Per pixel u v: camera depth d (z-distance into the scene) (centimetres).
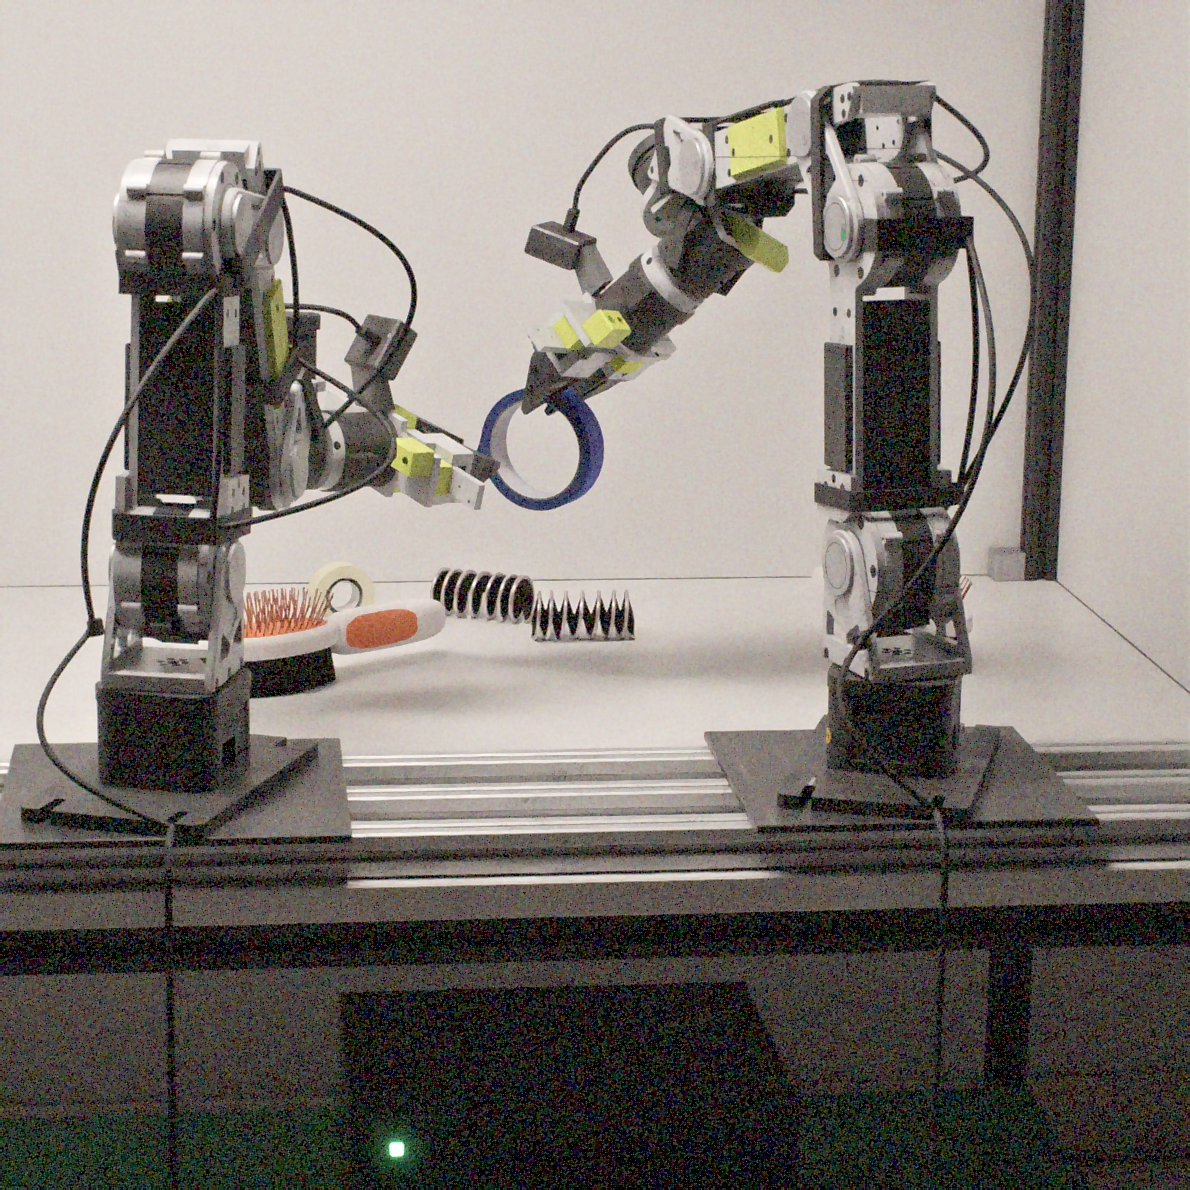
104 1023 319.2
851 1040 328.9
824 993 327.3
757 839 199.0
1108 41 266.2
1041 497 283.8
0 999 317.4
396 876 196.7
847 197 200.8
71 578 277.2
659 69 273.1
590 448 236.1
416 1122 244.9
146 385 188.0
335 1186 269.6
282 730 230.9
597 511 281.5
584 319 230.0
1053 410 281.5
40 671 247.2
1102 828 201.6
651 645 258.6
